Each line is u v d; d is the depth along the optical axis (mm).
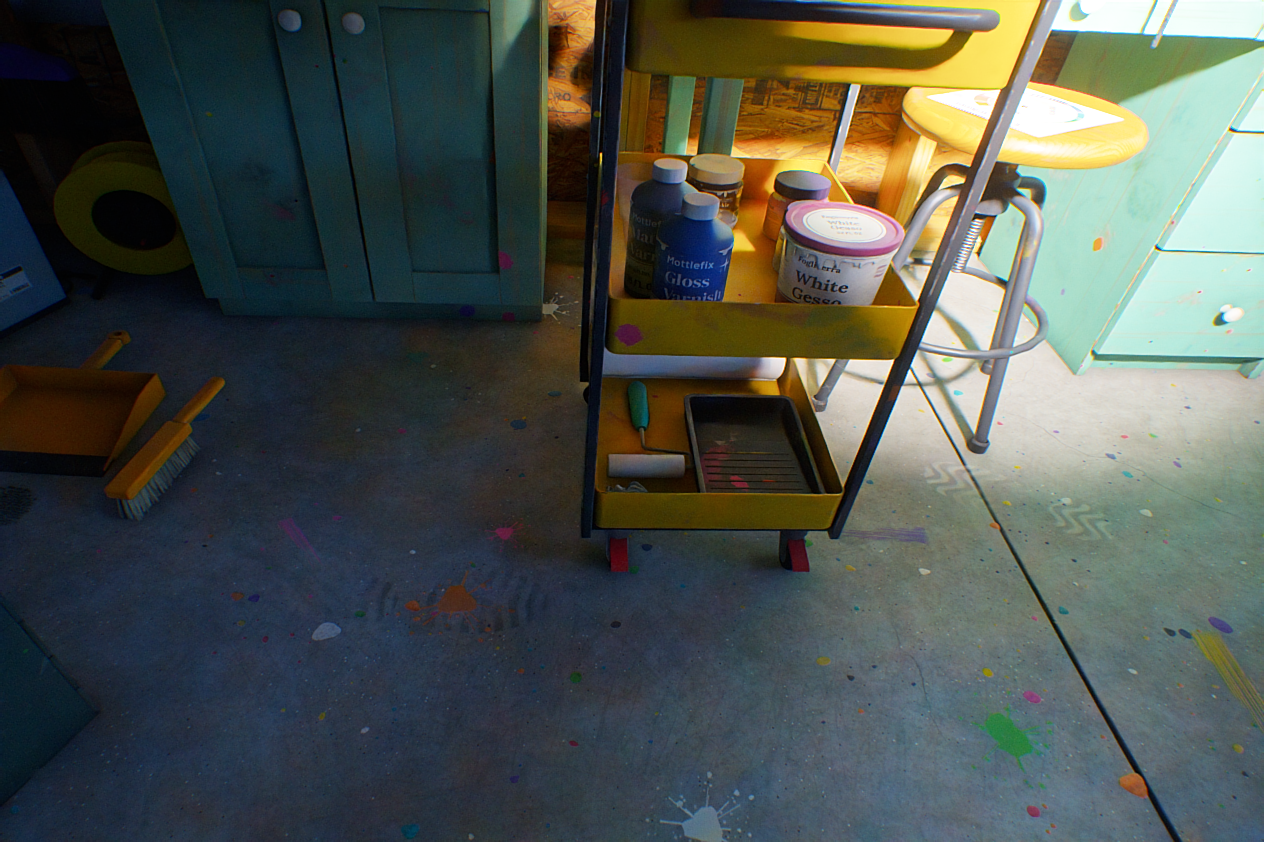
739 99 1137
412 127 1253
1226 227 1293
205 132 1245
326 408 1333
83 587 1022
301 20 1129
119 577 1038
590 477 954
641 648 999
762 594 1077
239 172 1294
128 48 1147
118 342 1376
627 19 597
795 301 833
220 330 1495
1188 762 916
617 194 1123
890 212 1875
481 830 815
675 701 944
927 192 1294
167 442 1155
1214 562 1167
